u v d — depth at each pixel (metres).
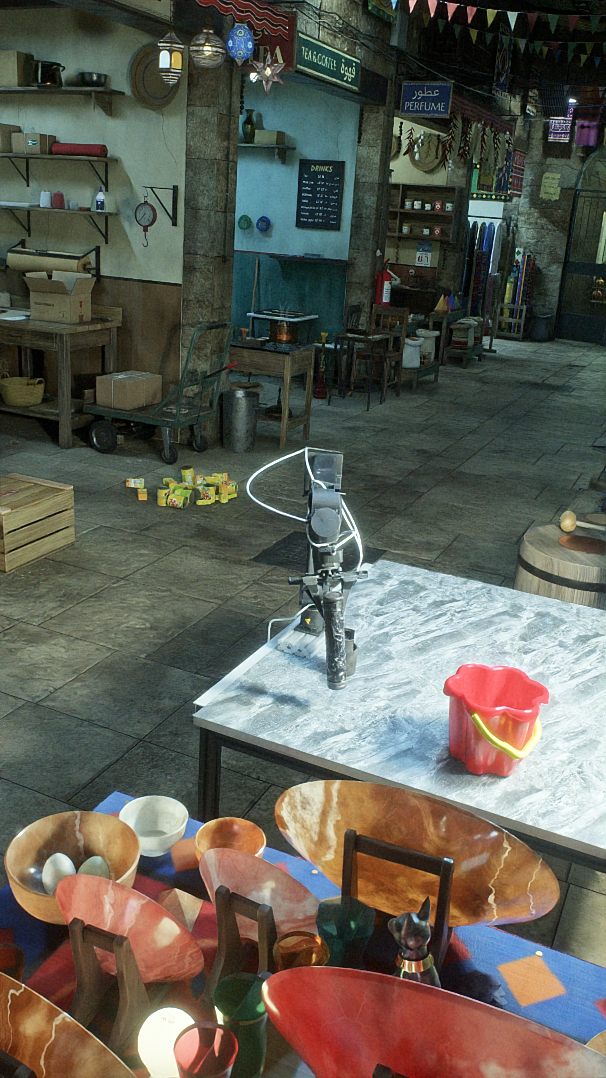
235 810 2.799
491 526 5.553
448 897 1.055
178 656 3.715
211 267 6.378
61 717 3.225
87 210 6.469
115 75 6.263
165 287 6.577
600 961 2.311
